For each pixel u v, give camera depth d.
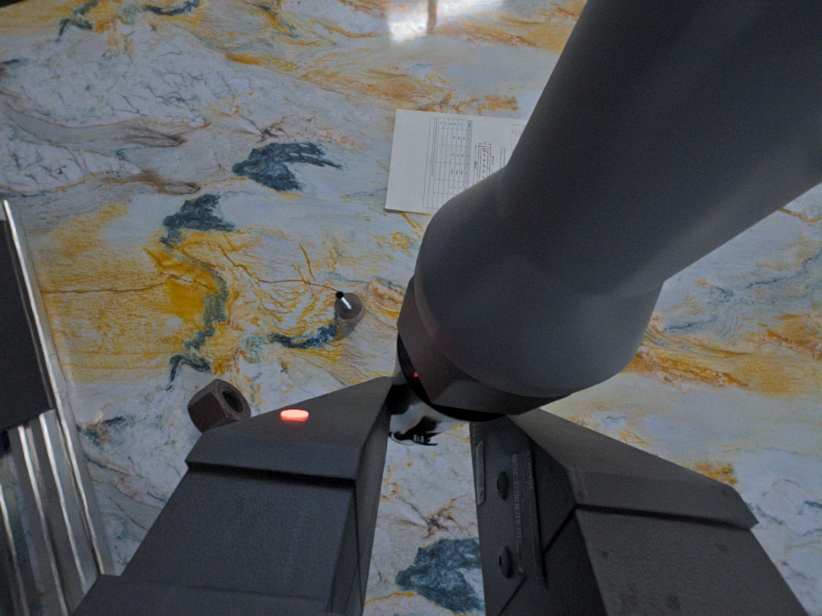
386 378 0.133
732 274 0.357
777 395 0.335
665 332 0.345
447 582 0.301
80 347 0.335
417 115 0.387
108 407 0.325
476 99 0.393
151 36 0.404
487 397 0.065
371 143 0.381
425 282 0.052
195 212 0.363
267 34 0.406
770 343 0.344
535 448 0.065
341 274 0.352
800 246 0.364
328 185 0.371
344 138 0.382
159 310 0.343
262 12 0.412
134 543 0.304
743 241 0.364
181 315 0.342
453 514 0.311
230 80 0.394
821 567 0.307
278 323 0.342
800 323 0.348
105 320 0.340
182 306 0.344
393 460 0.319
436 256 0.052
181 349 0.336
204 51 0.401
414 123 0.385
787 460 0.323
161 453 0.318
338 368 0.334
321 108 0.388
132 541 0.304
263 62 0.399
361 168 0.375
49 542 0.277
